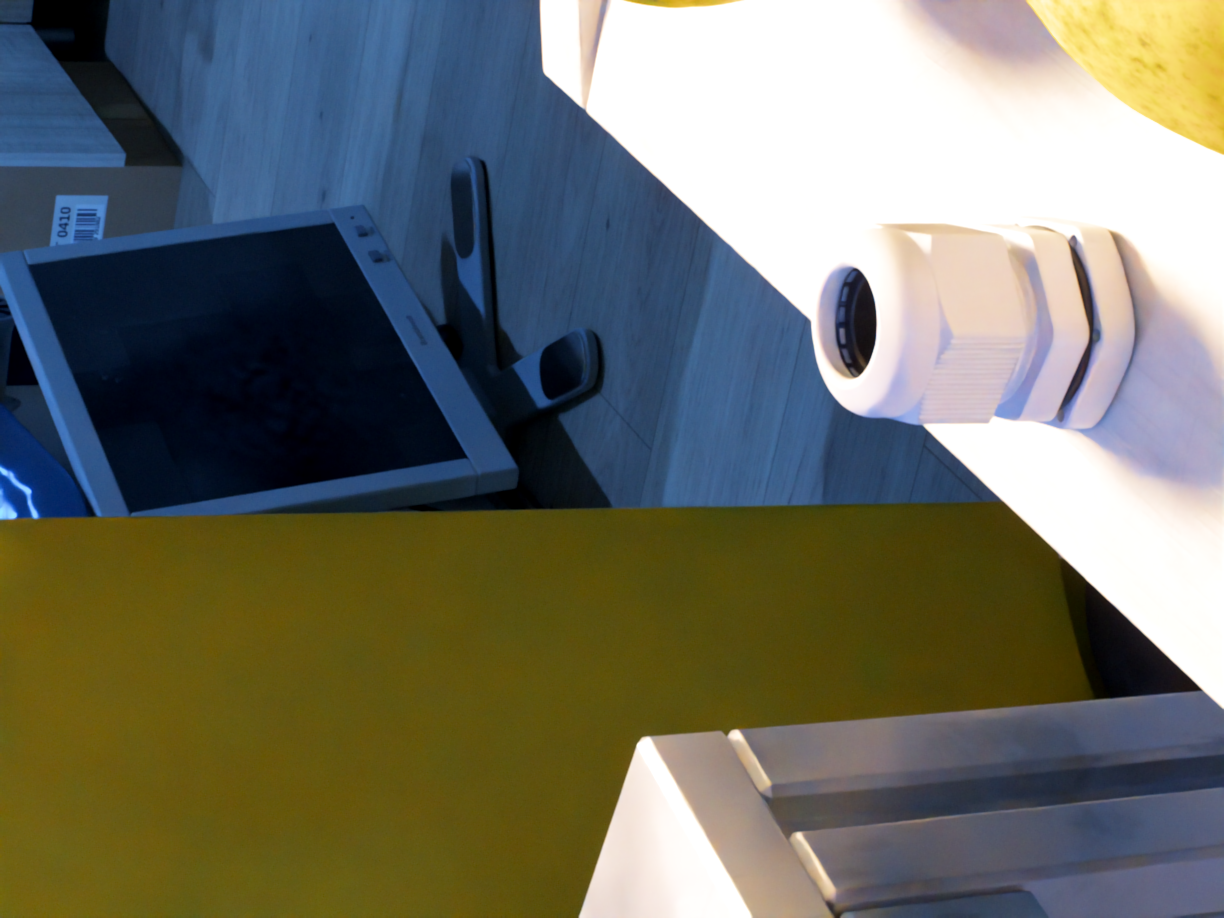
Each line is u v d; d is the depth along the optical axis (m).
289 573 1.432
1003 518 1.617
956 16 0.409
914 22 0.419
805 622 1.548
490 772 1.452
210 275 2.773
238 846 1.388
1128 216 0.374
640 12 0.496
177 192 3.677
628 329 2.563
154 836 1.372
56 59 4.177
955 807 0.480
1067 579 1.647
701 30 0.477
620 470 2.584
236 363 2.665
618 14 0.503
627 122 0.501
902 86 0.422
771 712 1.527
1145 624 0.373
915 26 0.419
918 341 0.361
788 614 1.545
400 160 3.020
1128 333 0.371
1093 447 0.383
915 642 1.574
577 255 2.650
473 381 2.813
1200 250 0.361
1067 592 1.645
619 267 2.575
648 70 0.494
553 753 1.469
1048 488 0.392
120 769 1.373
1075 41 0.261
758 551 1.547
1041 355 0.370
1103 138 0.379
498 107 2.797
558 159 2.681
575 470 2.666
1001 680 1.592
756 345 2.359
